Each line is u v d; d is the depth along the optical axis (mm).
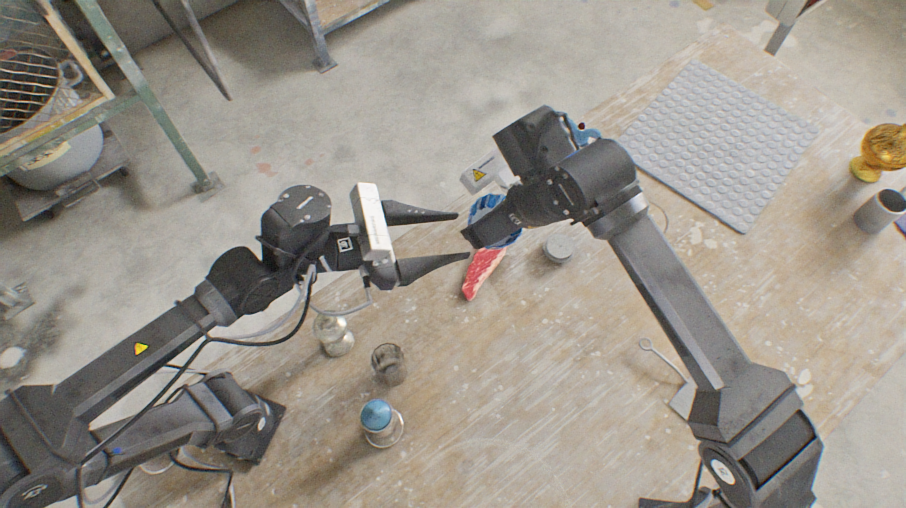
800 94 1203
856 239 1044
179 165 2178
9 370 1820
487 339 968
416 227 1067
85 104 1566
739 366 475
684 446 884
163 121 1774
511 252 1041
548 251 1018
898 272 1013
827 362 941
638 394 922
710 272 1018
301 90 2340
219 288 611
